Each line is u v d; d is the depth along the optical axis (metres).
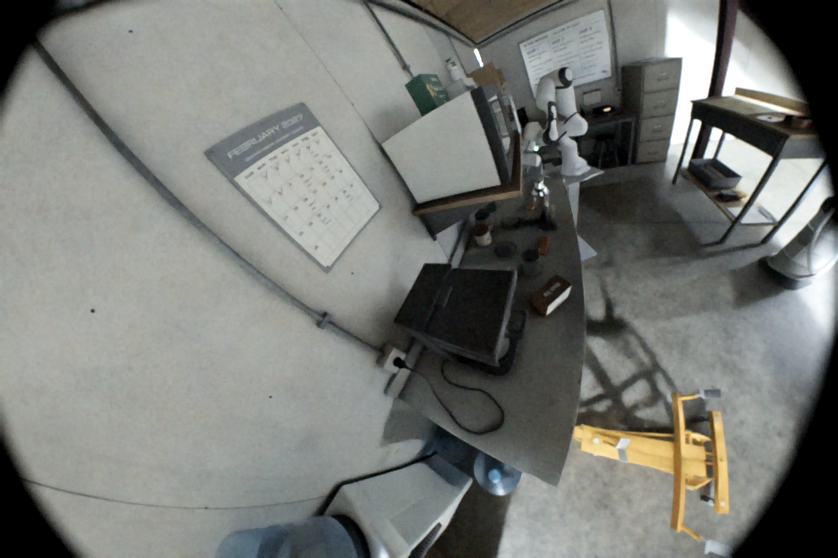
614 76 1.000
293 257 0.370
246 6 0.156
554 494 0.459
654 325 0.627
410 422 0.731
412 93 0.421
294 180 0.349
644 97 0.773
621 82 0.994
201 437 0.188
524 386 0.422
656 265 0.774
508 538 0.397
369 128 0.496
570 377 0.359
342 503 0.345
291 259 0.366
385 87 0.526
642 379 0.536
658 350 0.545
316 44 0.313
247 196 0.281
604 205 1.379
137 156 0.124
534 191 0.690
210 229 0.239
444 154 0.438
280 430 0.319
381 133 0.534
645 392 0.489
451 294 0.419
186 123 0.171
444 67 0.886
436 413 0.507
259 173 0.291
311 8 0.263
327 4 0.290
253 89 0.243
